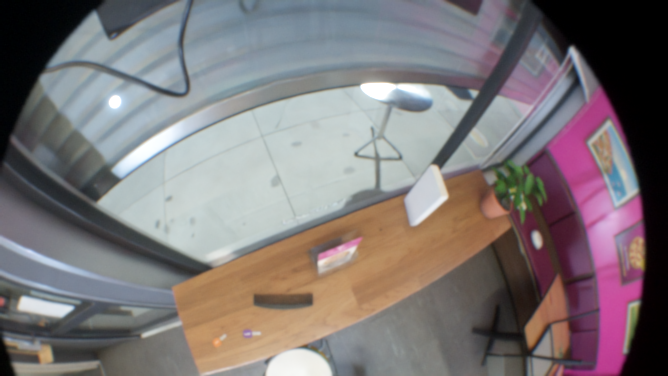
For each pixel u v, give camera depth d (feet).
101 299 1.309
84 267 0.837
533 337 2.212
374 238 2.134
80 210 0.778
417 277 2.028
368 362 4.433
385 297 1.975
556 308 2.322
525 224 3.827
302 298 1.969
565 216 2.770
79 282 0.888
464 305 4.769
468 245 2.129
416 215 2.011
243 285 1.991
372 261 2.070
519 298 4.252
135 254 1.579
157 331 4.458
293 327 1.894
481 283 4.927
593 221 1.701
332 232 2.145
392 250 2.102
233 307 1.931
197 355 1.777
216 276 2.009
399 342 4.555
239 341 1.842
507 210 1.924
